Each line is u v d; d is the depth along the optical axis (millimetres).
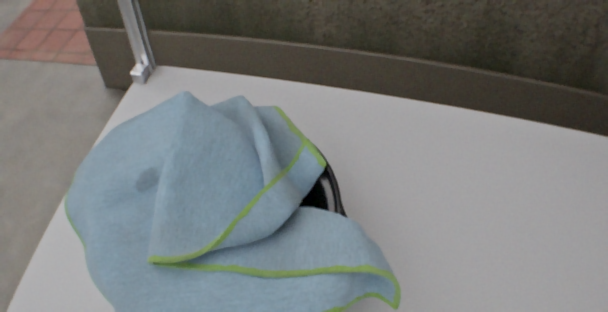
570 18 1087
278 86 608
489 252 454
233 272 354
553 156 527
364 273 375
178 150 380
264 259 367
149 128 424
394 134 554
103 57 1572
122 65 1583
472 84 1324
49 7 2109
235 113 462
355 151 539
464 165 523
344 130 559
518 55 1223
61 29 1967
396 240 468
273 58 1424
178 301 342
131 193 394
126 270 359
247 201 400
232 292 346
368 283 384
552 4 1075
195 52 1470
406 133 554
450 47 1265
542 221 473
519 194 496
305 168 435
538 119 1355
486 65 1278
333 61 1383
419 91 1393
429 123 563
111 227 382
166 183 376
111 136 437
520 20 1140
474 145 541
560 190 496
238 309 338
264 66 1456
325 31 1325
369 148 542
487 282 434
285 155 453
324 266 355
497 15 1149
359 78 1410
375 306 425
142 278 356
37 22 2030
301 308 340
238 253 365
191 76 627
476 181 509
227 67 1491
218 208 386
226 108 464
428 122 564
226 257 358
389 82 1395
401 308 423
